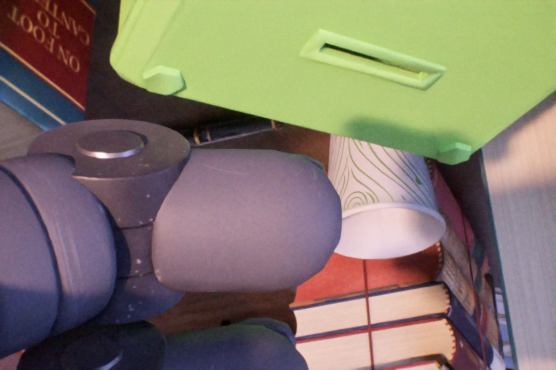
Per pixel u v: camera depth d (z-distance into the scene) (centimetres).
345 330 60.0
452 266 61.5
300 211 9.9
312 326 61.6
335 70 23.3
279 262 10.0
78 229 9.0
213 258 9.8
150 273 10.0
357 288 61.4
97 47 51.8
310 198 10.0
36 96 24.9
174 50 22.3
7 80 23.9
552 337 39.9
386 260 61.3
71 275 8.9
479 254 75.9
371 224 56.2
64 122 25.9
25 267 8.5
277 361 10.7
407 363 57.2
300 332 61.8
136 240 9.7
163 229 9.7
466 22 21.6
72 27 27.5
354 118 25.5
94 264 9.1
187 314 318.2
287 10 21.0
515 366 39.4
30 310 8.7
